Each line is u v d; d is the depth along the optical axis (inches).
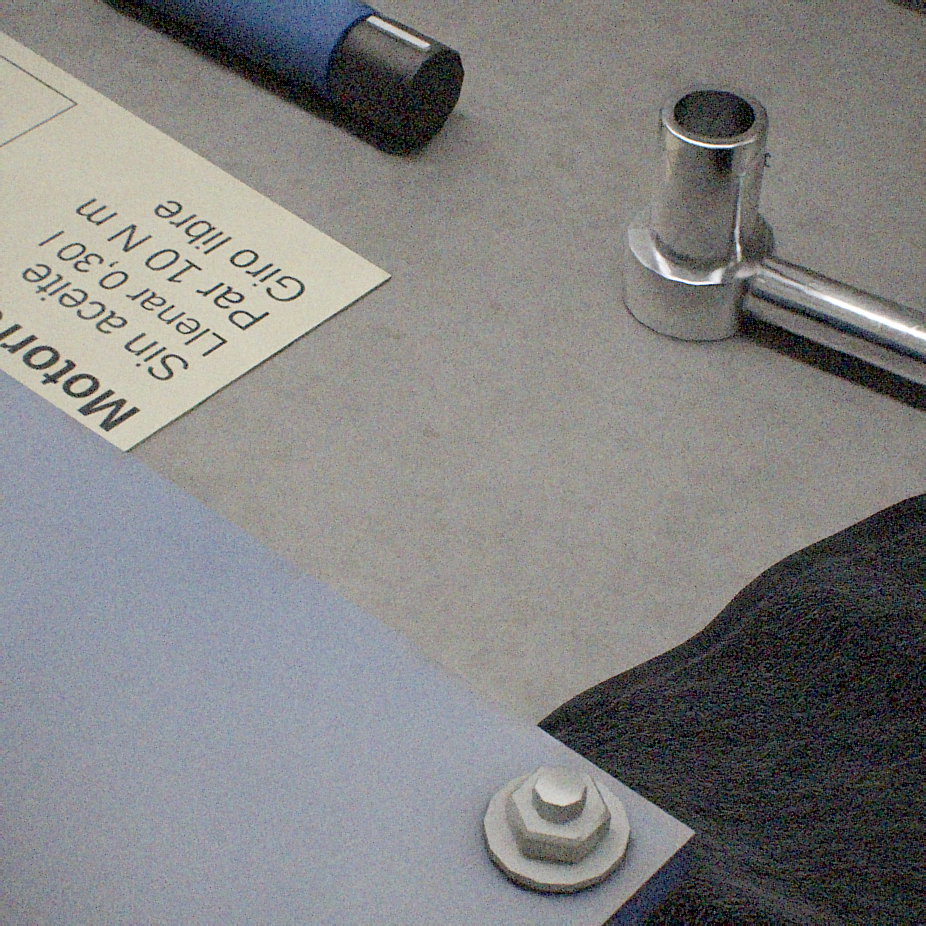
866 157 23.36
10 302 21.54
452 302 21.75
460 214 22.60
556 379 21.09
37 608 12.06
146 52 24.22
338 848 11.10
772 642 18.09
